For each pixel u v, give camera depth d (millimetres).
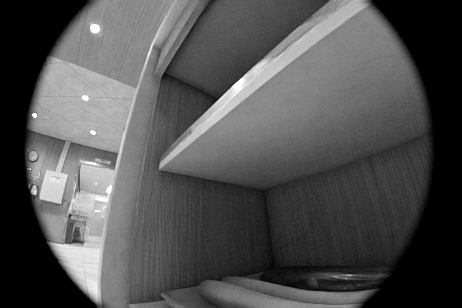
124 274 298
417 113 244
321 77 185
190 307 265
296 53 164
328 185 457
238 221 495
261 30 419
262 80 194
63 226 3525
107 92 2931
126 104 3244
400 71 172
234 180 504
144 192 366
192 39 432
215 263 403
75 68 2406
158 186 390
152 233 344
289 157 375
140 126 437
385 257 312
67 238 4189
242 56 484
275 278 349
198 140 294
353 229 382
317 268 301
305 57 163
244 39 439
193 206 425
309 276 298
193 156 349
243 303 219
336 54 159
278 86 196
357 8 121
